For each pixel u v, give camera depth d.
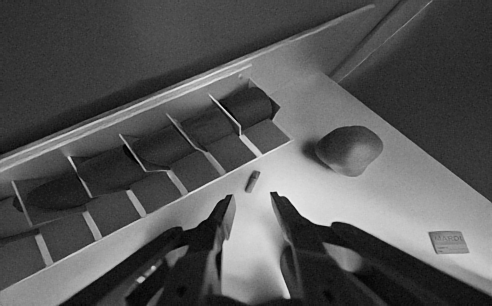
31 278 0.129
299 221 0.051
